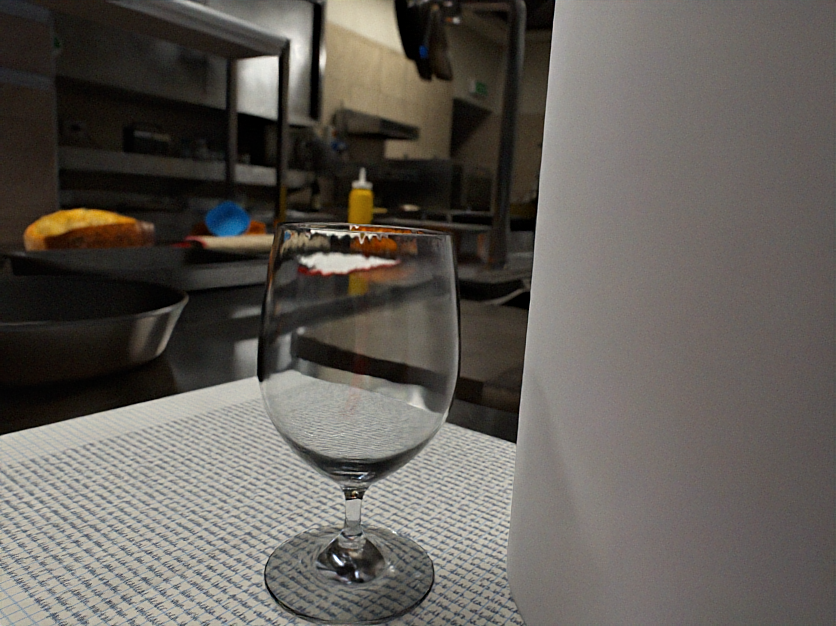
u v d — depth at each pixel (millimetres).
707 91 138
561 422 185
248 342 628
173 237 3095
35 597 207
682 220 145
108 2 1310
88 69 2867
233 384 454
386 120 4829
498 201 1408
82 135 3262
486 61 7109
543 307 199
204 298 782
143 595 212
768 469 136
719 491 144
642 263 154
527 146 7277
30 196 2376
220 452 333
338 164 4716
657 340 152
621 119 159
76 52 2809
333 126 5011
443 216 1943
